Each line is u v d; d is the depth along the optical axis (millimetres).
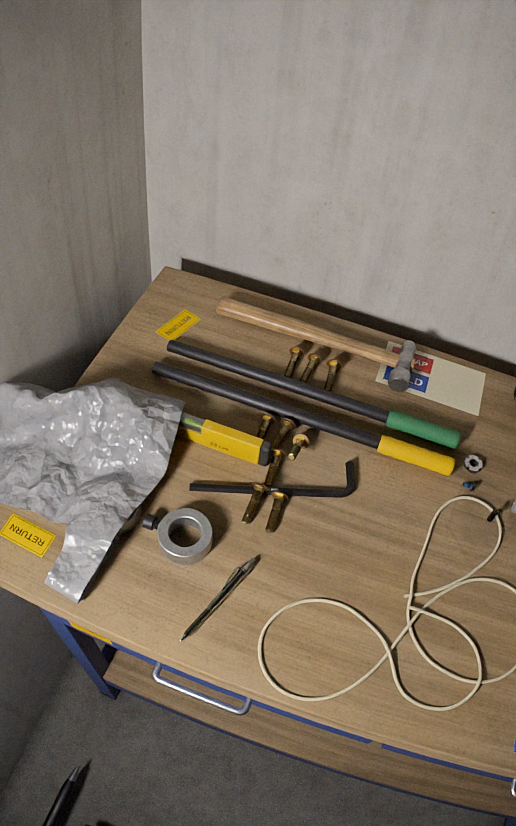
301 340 1012
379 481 857
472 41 696
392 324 1112
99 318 1084
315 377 965
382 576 769
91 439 831
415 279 1021
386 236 980
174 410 850
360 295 1090
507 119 759
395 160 873
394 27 721
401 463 878
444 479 866
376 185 917
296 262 1087
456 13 675
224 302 1017
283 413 898
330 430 887
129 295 1172
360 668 693
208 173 1009
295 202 994
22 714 1261
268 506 821
